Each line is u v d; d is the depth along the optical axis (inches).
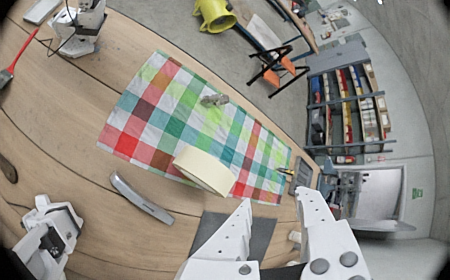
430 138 27.71
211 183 7.79
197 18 53.36
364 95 72.74
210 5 43.06
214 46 58.12
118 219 7.41
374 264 14.82
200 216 11.70
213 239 2.33
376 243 32.42
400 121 53.28
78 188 5.89
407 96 49.22
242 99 16.27
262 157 17.37
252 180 15.99
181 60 11.95
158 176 9.99
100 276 4.51
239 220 2.88
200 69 13.17
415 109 42.03
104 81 7.74
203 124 12.84
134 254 7.35
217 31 55.93
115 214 7.36
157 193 9.74
